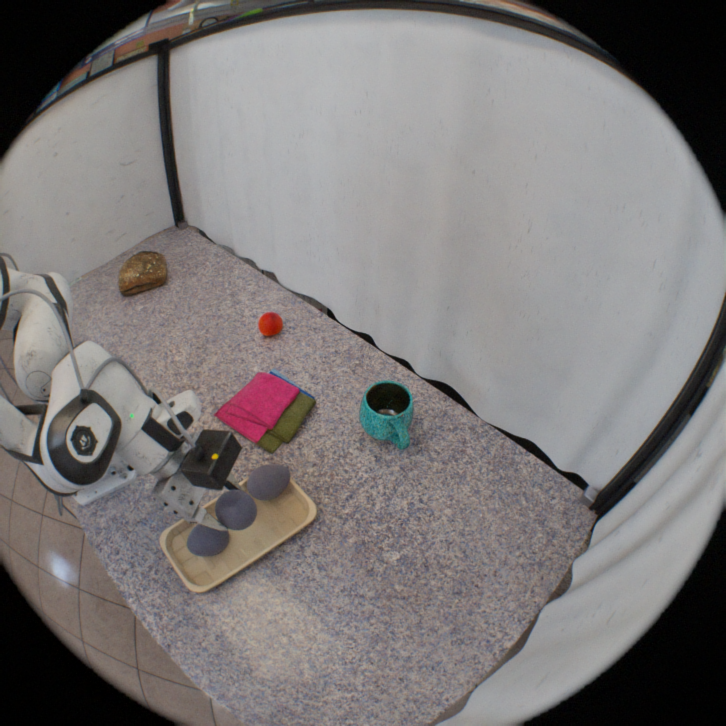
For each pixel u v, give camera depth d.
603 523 0.587
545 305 0.581
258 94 0.772
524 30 0.321
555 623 0.429
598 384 0.578
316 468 0.736
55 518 1.287
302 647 0.501
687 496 0.294
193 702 0.824
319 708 0.414
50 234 0.993
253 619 0.531
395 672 0.469
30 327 0.417
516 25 0.295
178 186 1.286
